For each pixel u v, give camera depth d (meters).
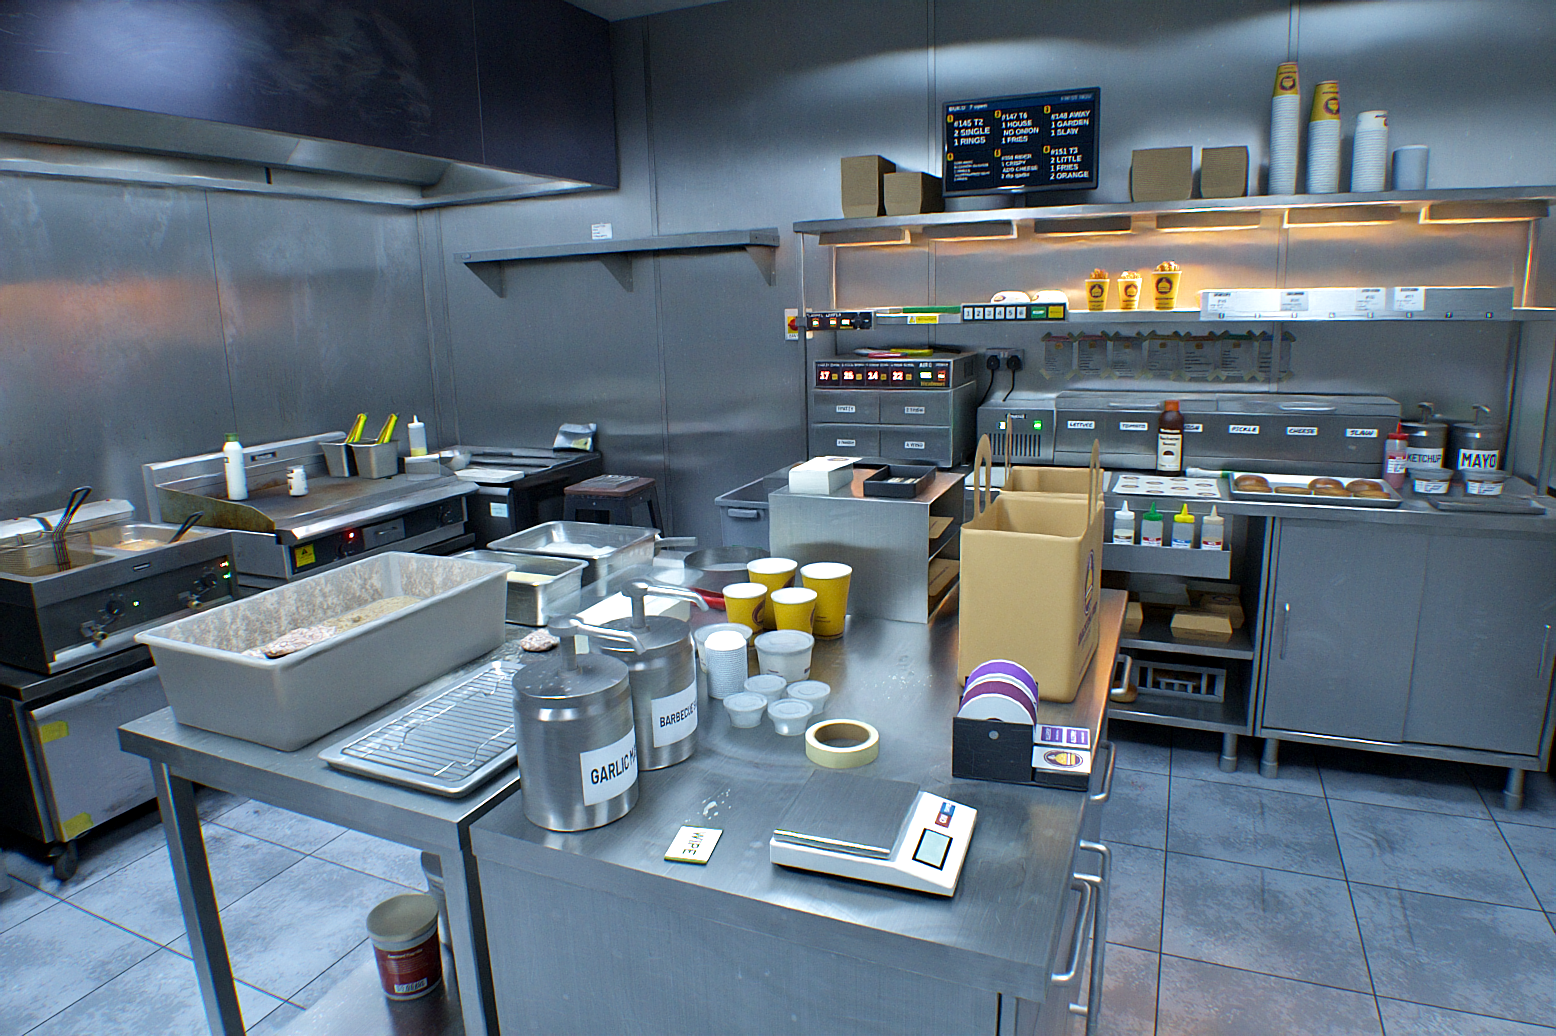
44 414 3.068
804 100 3.723
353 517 3.270
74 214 3.109
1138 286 3.156
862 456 3.414
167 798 1.427
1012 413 3.359
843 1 3.578
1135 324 3.401
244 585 3.243
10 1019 1.964
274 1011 2.012
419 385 4.677
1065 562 1.356
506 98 3.414
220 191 3.612
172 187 3.428
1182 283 3.308
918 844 0.997
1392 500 2.567
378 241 4.371
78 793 2.484
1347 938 2.135
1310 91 3.020
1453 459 2.949
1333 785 2.824
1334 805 2.711
